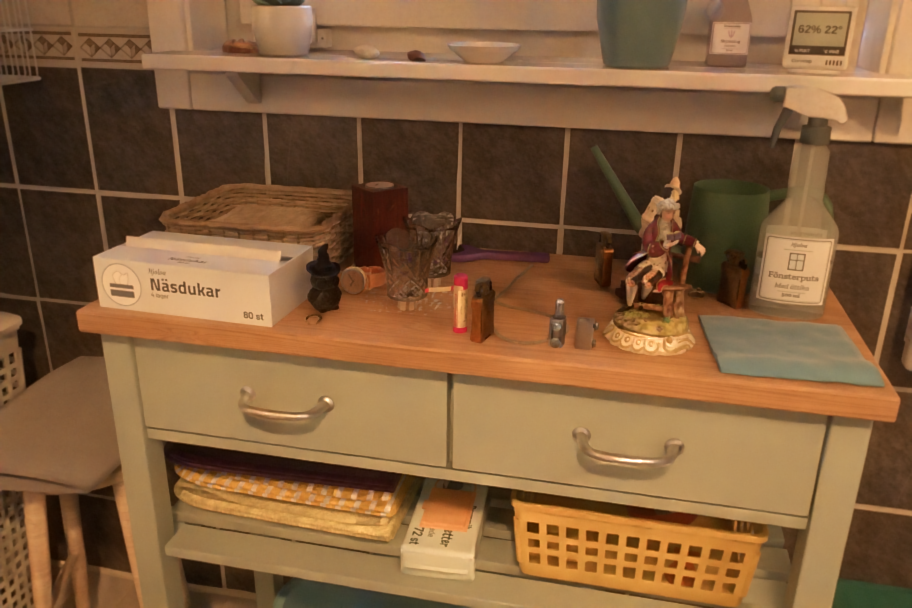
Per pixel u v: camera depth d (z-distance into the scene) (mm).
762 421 831
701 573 975
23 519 1477
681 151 1097
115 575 1612
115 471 1183
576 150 1127
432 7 1183
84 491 1114
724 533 938
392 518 1114
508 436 903
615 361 834
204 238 1012
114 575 1612
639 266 850
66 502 1380
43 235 1374
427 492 1131
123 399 1001
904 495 1198
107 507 1562
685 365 827
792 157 1068
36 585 1260
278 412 910
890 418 774
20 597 1445
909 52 986
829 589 877
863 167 1054
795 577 895
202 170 1266
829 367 807
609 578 1010
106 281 942
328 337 882
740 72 976
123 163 1292
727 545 948
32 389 1291
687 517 1118
